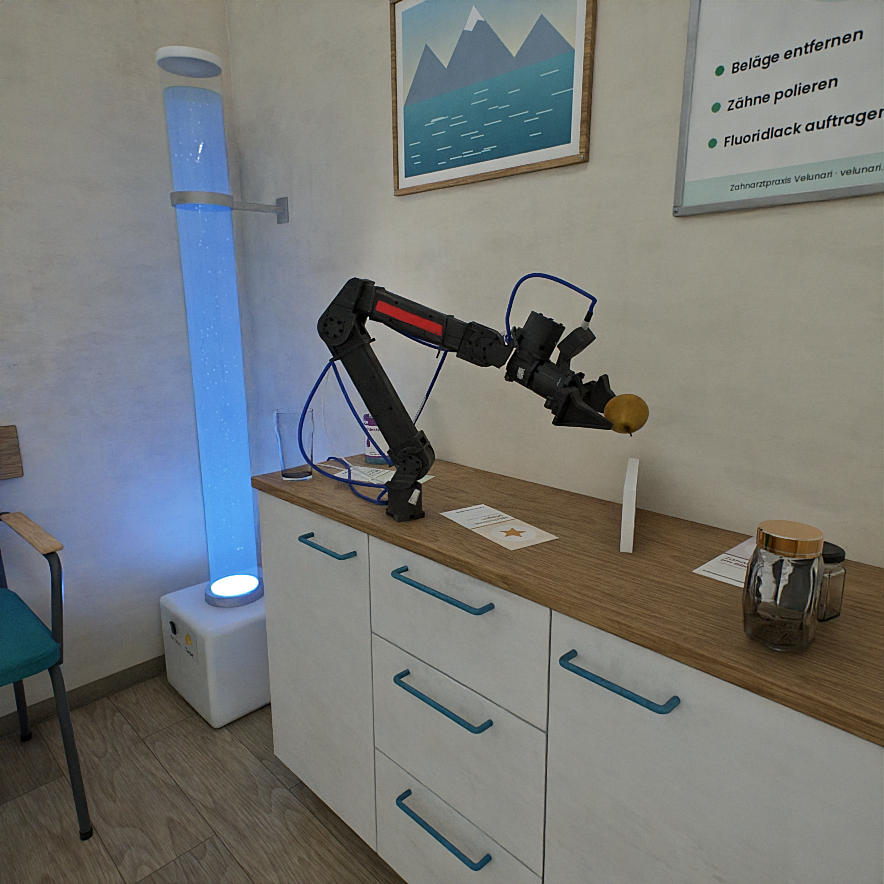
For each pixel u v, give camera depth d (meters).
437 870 1.156
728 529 1.087
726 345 1.042
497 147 1.295
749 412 1.032
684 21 1.015
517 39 1.224
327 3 1.608
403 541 1.066
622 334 1.169
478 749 1.025
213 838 1.467
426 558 1.044
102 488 1.893
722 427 1.067
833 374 0.942
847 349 0.925
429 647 1.075
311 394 1.073
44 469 1.783
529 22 1.201
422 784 1.152
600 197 1.159
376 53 1.512
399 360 1.625
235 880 1.363
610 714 0.827
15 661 1.324
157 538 2.029
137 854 1.431
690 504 1.127
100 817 1.533
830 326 0.935
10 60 1.605
